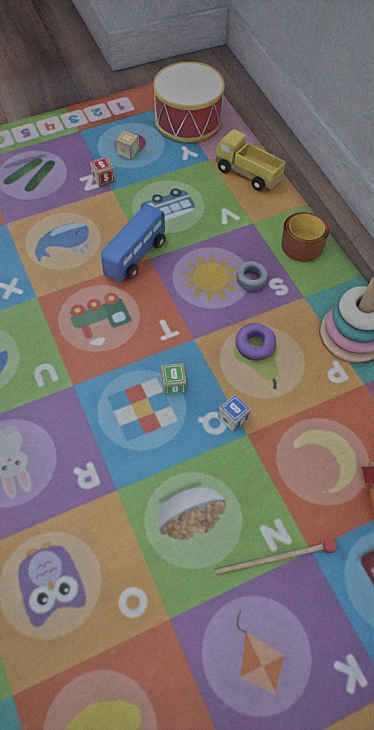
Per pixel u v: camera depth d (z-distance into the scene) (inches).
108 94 58.73
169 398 41.66
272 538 36.84
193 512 37.63
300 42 50.72
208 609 34.77
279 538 36.84
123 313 45.25
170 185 52.08
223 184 52.17
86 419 40.82
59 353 43.46
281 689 32.73
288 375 42.62
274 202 51.11
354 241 49.32
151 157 53.84
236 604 34.91
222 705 32.34
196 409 41.24
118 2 55.50
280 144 55.20
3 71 60.49
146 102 57.69
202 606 34.85
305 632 34.18
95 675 33.04
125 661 33.39
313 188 52.37
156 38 59.36
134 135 52.87
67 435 40.22
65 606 34.82
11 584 35.42
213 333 44.38
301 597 35.12
